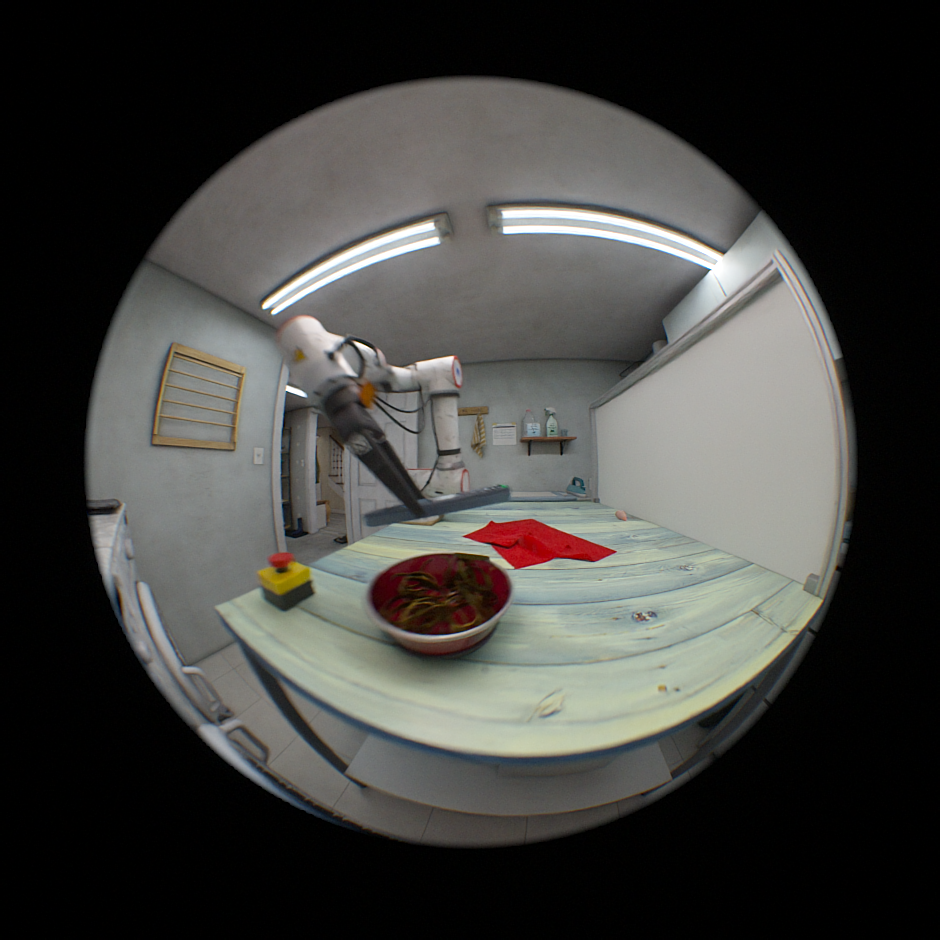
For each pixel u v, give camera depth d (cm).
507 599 22.7
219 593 57.8
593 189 31.6
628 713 7.8
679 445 47.1
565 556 42.4
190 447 53.6
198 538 54.0
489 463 178.1
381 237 54.9
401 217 49.2
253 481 93.6
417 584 30.6
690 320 63.6
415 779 17.3
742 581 16.4
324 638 17.8
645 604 22.2
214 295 46.5
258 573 21.1
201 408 58.3
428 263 75.4
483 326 128.3
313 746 13.8
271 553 100.4
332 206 36.1
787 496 12.8
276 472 109.9
